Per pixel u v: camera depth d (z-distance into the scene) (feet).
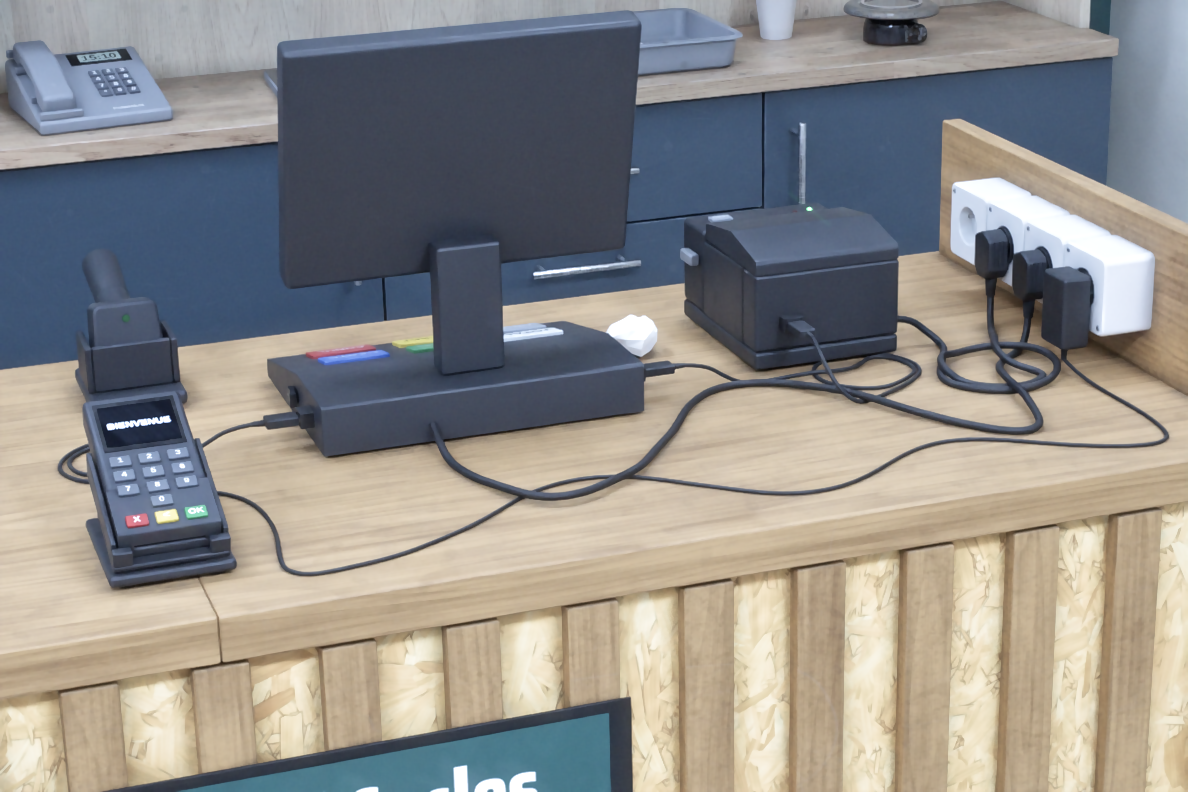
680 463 6.991
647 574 6.459
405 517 6.659
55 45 12.006
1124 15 13.812
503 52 6.922
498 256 7.176
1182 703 7.287
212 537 6.268
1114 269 7.456
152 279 11.375
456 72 6.906
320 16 12.402
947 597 6.815
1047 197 8.074
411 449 7.141
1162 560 7.095
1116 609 7.025
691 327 8.145
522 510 6.688
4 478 6.993
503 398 7.197
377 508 6.723
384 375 7.261
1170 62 13.428
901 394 7.492
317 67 6.754
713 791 6.757
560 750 6.537
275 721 6.303
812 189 12.374
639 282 12.215
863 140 12.384
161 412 6.566
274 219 11.481
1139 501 6.920
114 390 7.501
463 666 6.372
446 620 6.302
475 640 6.360
